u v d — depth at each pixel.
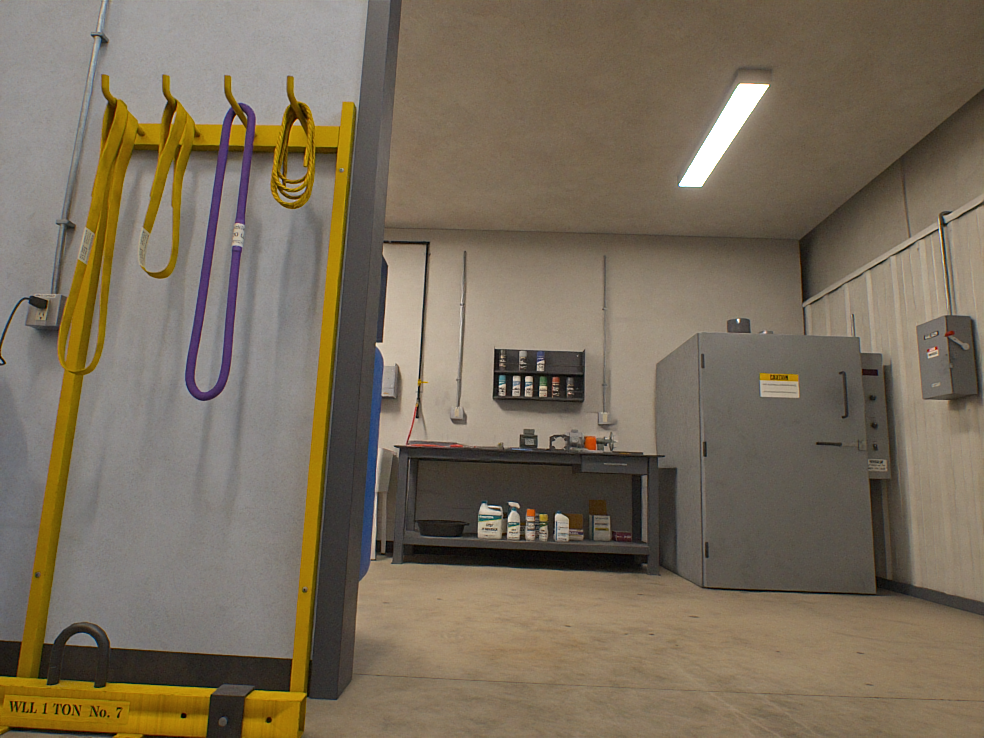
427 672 2.026
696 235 5.713
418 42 3.331
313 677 1.747
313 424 1.854
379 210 2.085
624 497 5.338
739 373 4.211
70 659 1.784
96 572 1.831
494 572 4.377
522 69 3.518
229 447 1.888
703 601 3.532
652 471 4.685
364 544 2.365
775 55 3.309
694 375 4.361
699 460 4.184
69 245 2.023
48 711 1.423
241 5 2.171
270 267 1.990
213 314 1.966
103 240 2.014
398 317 5.682
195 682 1.764
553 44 3.305
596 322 5.624
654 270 5.698
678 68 3.451
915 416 4.020
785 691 1.960
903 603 3.676
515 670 2.087
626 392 5.502
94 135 2.094
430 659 2.176
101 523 1.857
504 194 5.062
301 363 1.930
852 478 4.065
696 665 2.225
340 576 1.796
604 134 4.137
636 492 5.216
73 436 1.903
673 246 5.735
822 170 4.466
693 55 3.341
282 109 2.091
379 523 5.353
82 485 1.879
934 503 3.810
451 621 2.785
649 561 4.571
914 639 2.738
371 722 1.587
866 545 3.987
